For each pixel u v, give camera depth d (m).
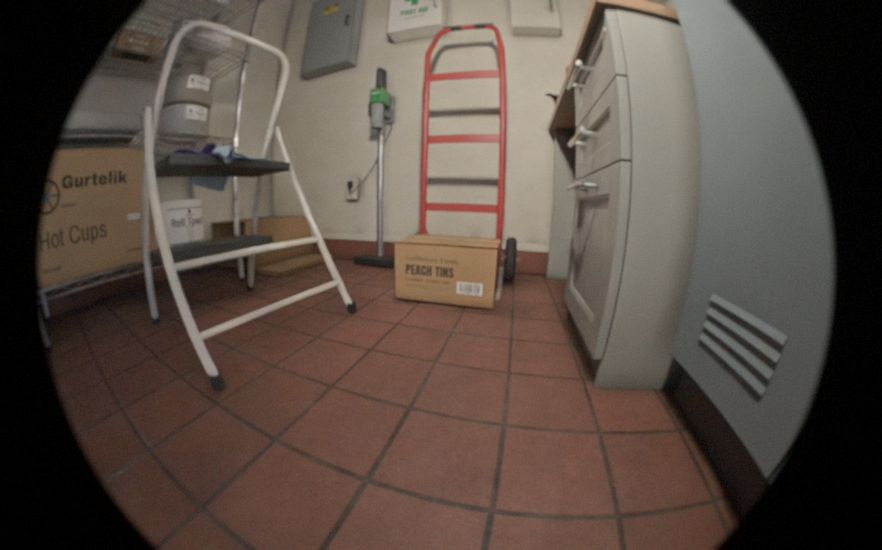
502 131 0.947
